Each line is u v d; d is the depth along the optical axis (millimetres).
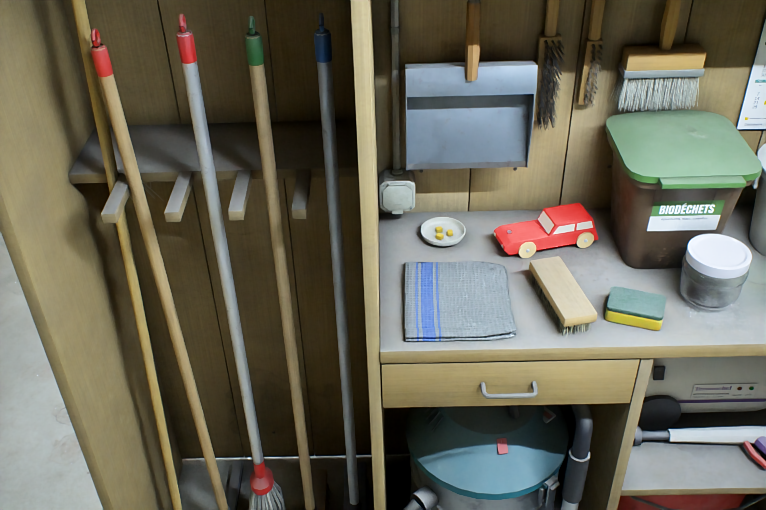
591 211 1716
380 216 1723
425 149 1549
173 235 1770
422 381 1443
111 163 1433
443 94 1456
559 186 1695
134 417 1815
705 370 1677
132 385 1806
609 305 1427
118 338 1720
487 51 1519
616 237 1612
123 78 1551
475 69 1426
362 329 1933
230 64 1534
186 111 1593
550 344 1399
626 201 1502
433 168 1566
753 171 1394
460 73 1442
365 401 2079
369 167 1185
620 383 1446
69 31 1489
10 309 2767
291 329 1602
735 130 1498
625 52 1484
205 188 1415
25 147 1297
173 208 1368
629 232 1516
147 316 1909
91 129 1590
